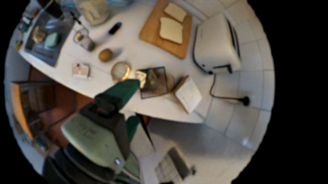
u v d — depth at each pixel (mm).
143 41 286
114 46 275
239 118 138
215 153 169
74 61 258
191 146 338
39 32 149
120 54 278
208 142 248
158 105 299
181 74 306
